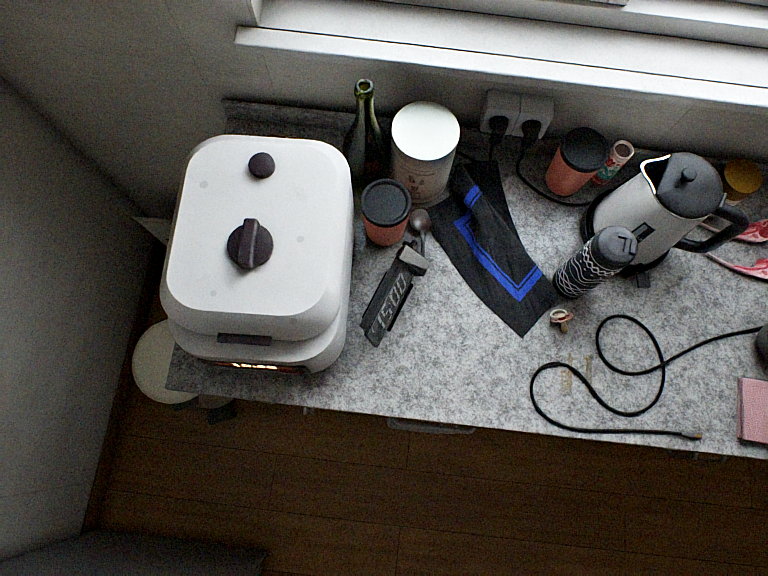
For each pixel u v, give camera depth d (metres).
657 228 0.840
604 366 0.943
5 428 1.183
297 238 0.741
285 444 1.710
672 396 0.932
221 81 0.990
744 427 0.903
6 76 1.052
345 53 0.828
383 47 0.834
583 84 0.829
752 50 0.854
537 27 0.853
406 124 0.876
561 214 1.025
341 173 0.780
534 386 0.930
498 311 0.964
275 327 0.719
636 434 0.911
